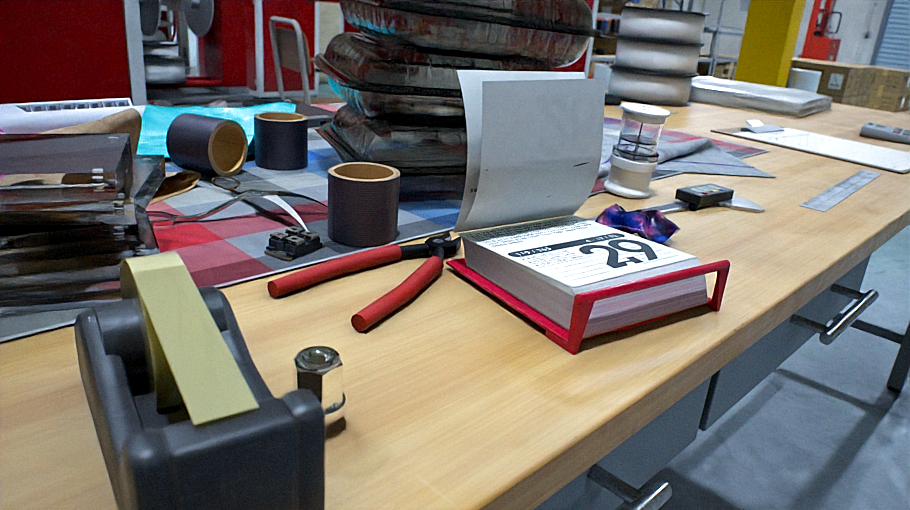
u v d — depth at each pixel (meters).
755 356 0.585
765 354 0.608
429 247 0.476
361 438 0.278
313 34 5.394
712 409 0.541
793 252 0.559
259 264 0.438
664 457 0.491
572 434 0.292
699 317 0.420
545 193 0.464
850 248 0.583
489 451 0.277
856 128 1.376
